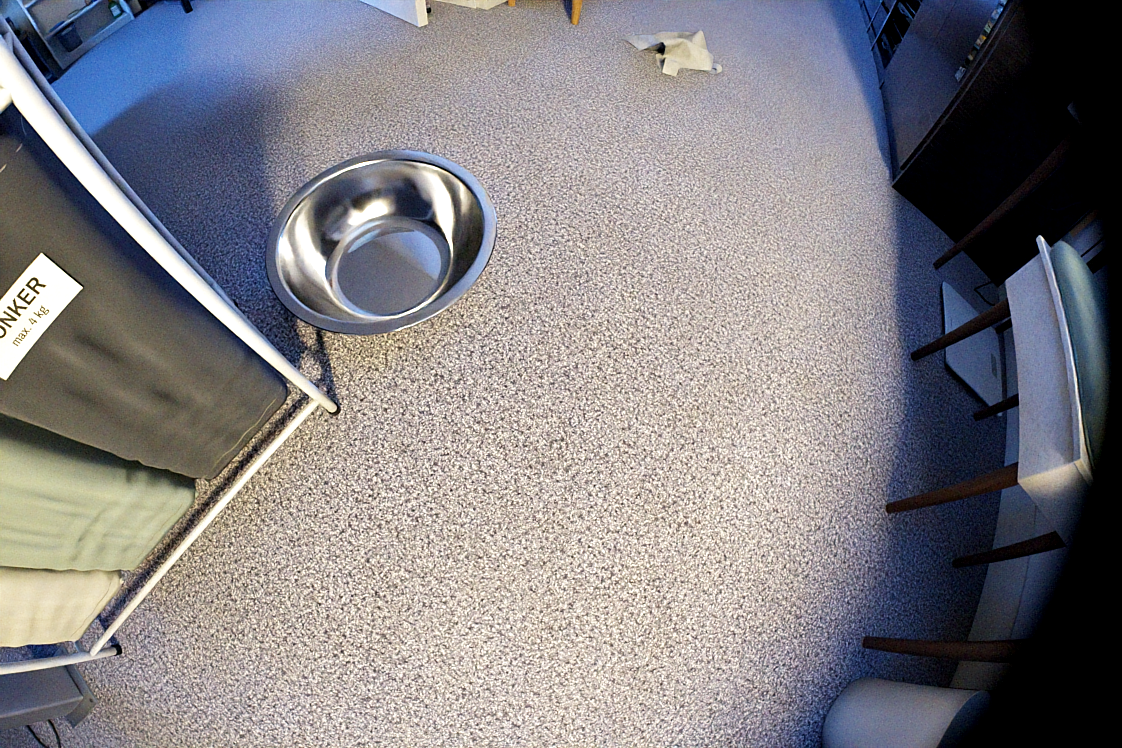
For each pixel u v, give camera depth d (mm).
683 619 462
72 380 261
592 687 433
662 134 915
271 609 511
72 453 304
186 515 580
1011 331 528
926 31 658
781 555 479
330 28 1335
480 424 629
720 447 574
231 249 832
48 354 231
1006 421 460
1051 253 214
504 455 604
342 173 751
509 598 508
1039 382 212
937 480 462
